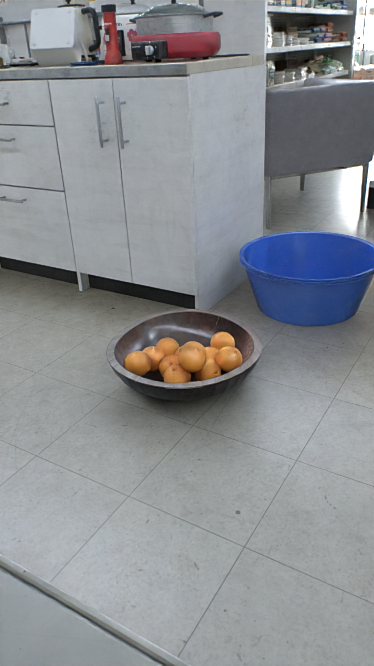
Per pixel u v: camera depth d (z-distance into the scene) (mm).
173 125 1808
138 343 1801
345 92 2874
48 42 2019
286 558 1116
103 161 2024
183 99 1750
